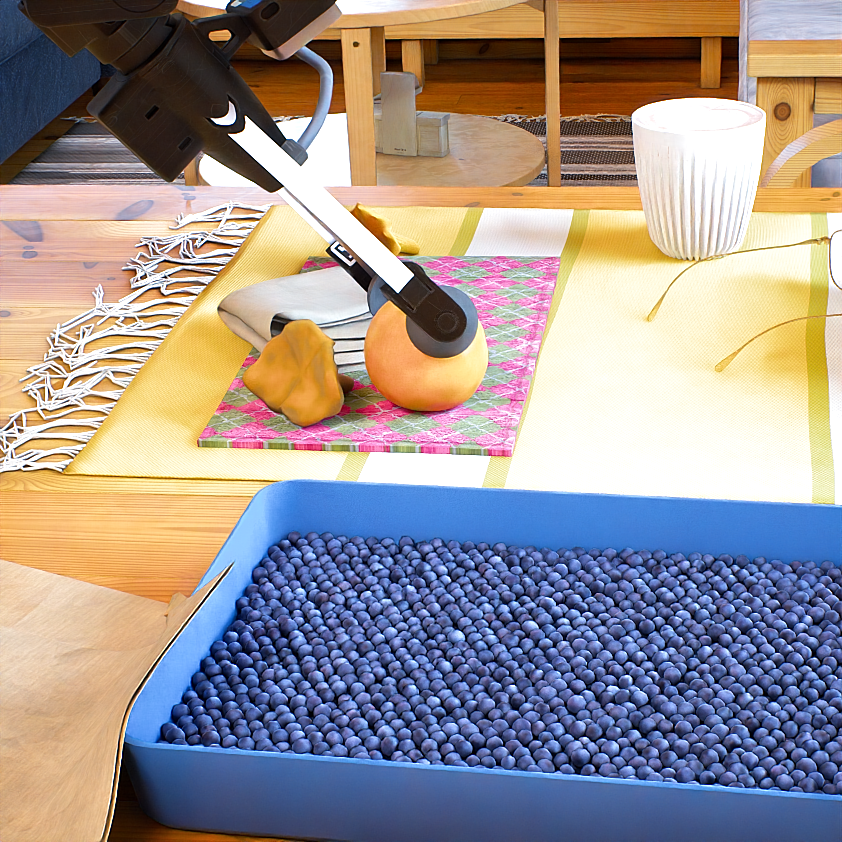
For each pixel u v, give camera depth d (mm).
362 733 822
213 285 1382
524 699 843
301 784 769
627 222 1469
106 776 772
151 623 952
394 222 1492
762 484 1061
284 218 1512
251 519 961
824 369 1200
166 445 1139
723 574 934
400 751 810
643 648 877
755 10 3299
